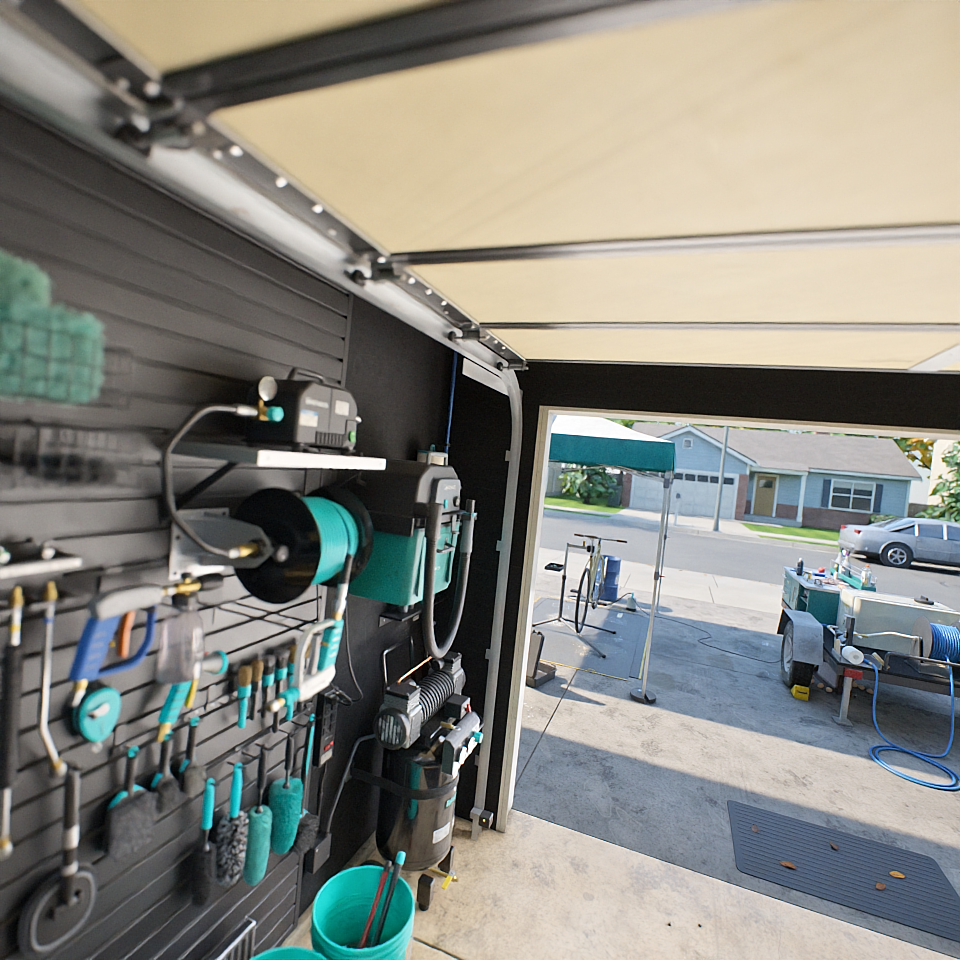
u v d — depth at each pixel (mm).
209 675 1406
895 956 2043
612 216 856
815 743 3772
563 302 1332
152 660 1241
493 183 790
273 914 1756
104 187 1031
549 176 756
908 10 435
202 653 1205
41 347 843
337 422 1452
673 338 1568
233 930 1585
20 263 877
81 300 1015
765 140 626
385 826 2098
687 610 7306
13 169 890
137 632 1198
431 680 2209
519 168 743
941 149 605
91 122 657
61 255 974
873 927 2178
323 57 555
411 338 2272
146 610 1088
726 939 2063
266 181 840
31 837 1025
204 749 1414
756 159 665
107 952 1198
